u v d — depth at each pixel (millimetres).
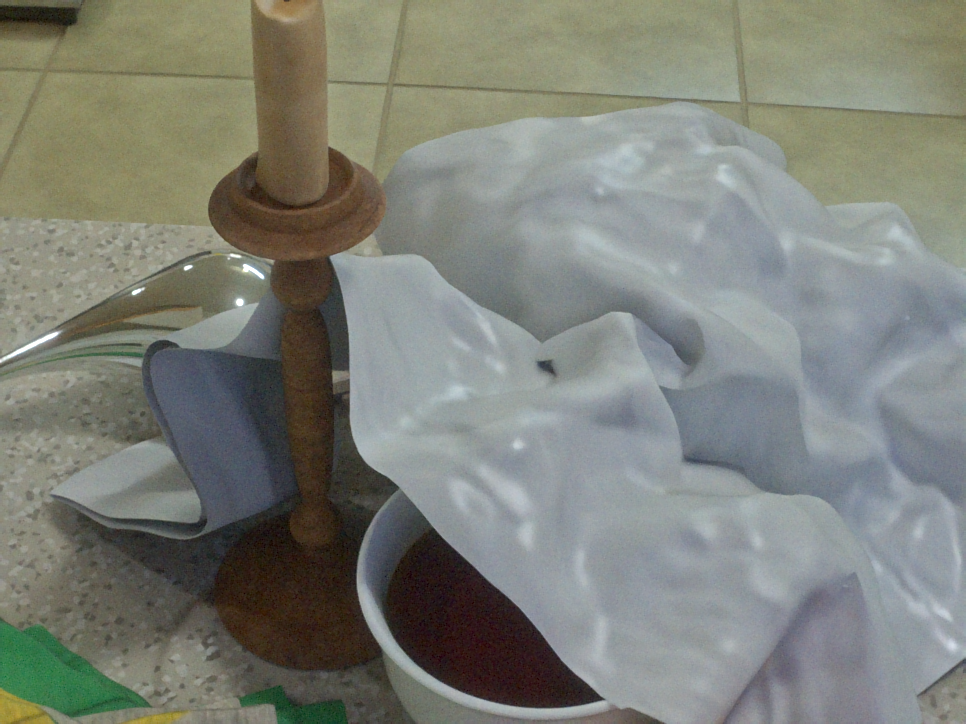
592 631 413
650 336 462
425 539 462
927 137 2257
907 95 2326
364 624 489
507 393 435
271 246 402
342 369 492
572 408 422
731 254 491
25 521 524
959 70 2374
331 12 2450
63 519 525
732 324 475
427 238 529
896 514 505
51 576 508
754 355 455
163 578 509
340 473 540
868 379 511
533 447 416
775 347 466
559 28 2428
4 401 561
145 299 525
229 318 473
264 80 385
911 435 503
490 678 431
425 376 448
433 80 2330
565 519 419
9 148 2215
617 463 434
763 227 498
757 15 2463
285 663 485
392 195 548
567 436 422
